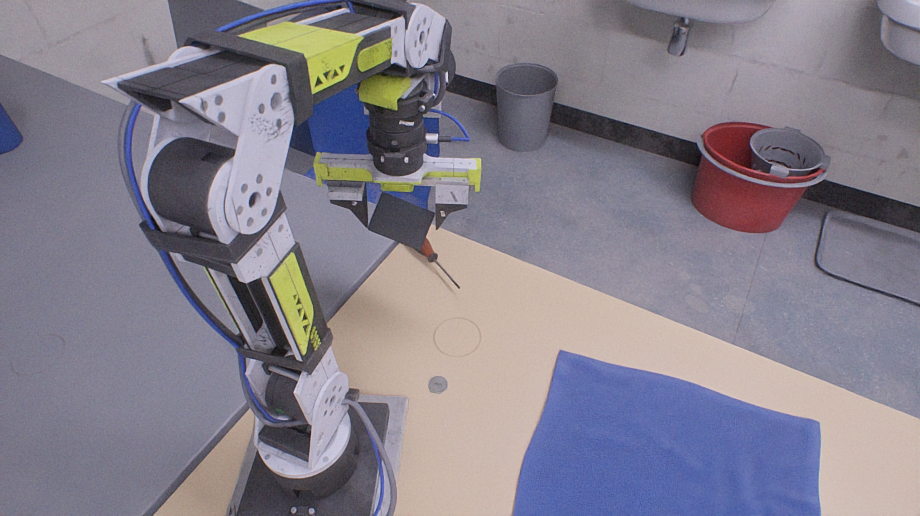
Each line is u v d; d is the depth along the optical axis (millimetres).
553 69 2237
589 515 617
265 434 561
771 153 1903
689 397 713
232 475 655
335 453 569
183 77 328
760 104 1925
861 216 1964
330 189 644
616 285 1792
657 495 631
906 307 1721
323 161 627
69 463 667
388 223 692
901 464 656
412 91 554
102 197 992
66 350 775
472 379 738
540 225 1981
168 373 749
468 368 749
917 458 661
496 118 2434
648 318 802
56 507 632
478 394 723
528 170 2190
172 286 851
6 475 658
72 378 745
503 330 791
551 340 778
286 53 360
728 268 1836
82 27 1534
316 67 380
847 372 1570
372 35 439
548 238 1937
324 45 395
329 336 507
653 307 1731
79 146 1095
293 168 2212
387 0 497
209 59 361
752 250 1889
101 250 904
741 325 1682
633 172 2175
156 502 640
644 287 1785
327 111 1374
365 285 849
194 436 688
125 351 773
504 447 675
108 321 808
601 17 2005
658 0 1508
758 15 1459
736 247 1899
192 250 366
